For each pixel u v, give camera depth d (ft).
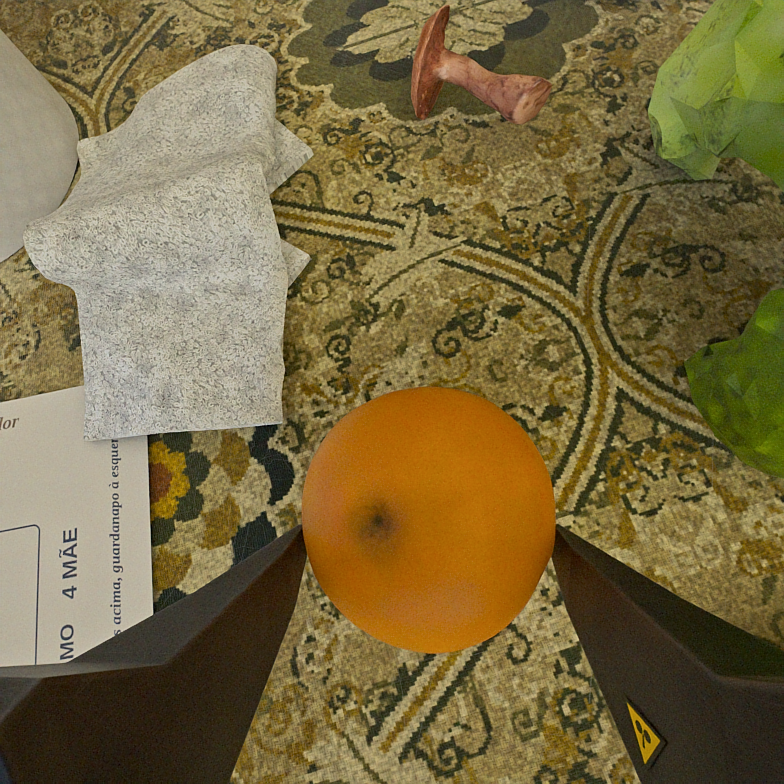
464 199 0.599
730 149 0.476
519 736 0.444
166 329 0.536
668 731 0.237
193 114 0.606
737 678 0.189
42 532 0.530
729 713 0.194
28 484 0.547
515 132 0.619
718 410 0.390
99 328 0.544
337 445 0.340
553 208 0.585
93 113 0.691
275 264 0.553
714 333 0.527
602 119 0.613
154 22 0.726
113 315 0.545
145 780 0.206
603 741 0.437
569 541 0.348
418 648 0.322
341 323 0.569
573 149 0.605
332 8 0.704
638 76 0.625
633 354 0.529
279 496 0.522
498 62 0.651
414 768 0.444
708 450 0.495
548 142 0.611
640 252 0.560
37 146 0.599
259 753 0.459
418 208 0.602
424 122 0.636
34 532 0.531
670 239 0.561
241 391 0.512
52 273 0.482
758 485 0.482
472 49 0.661
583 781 0.430
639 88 0.620
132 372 0.526
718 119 0.449
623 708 0.279
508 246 0.577
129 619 0.495
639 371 0.523
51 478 0.546
